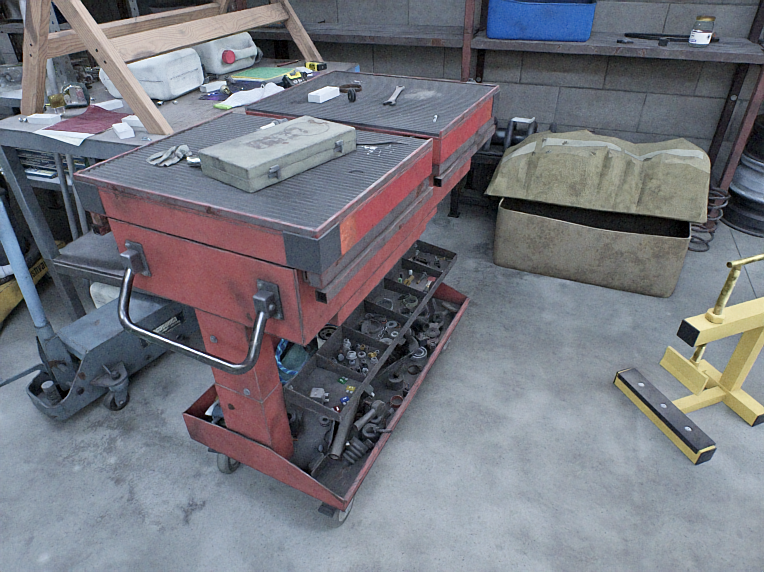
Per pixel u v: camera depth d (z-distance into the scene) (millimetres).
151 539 1189
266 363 1009
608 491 1269
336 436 1200
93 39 1246
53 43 1416
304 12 2905
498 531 1191
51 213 2657
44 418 1501
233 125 1100
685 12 2282
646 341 1732
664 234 2160
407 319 1305
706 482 1282
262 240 745
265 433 1086
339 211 735
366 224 818
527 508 1237
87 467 1357
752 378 1577
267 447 1105
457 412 1492
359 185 822
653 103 2525
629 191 1888
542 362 1658
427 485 1296
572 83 2609
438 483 1300
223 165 814
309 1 2861
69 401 1430
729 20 2239
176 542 1183
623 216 2196
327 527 1208
